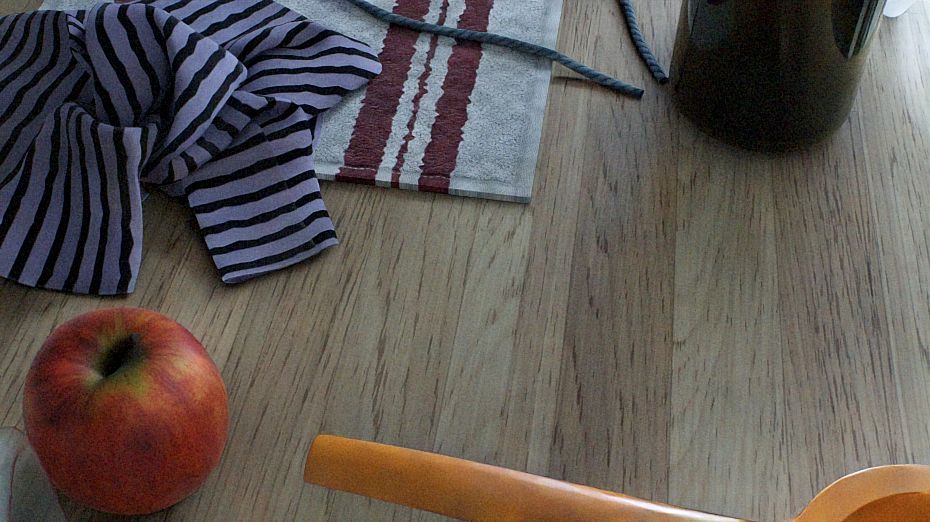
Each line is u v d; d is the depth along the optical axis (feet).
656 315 1.492
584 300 1.508
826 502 1.007
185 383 1.184
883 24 1.941
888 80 1.837
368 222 1.601
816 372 1.432
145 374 1.167
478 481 0.954
